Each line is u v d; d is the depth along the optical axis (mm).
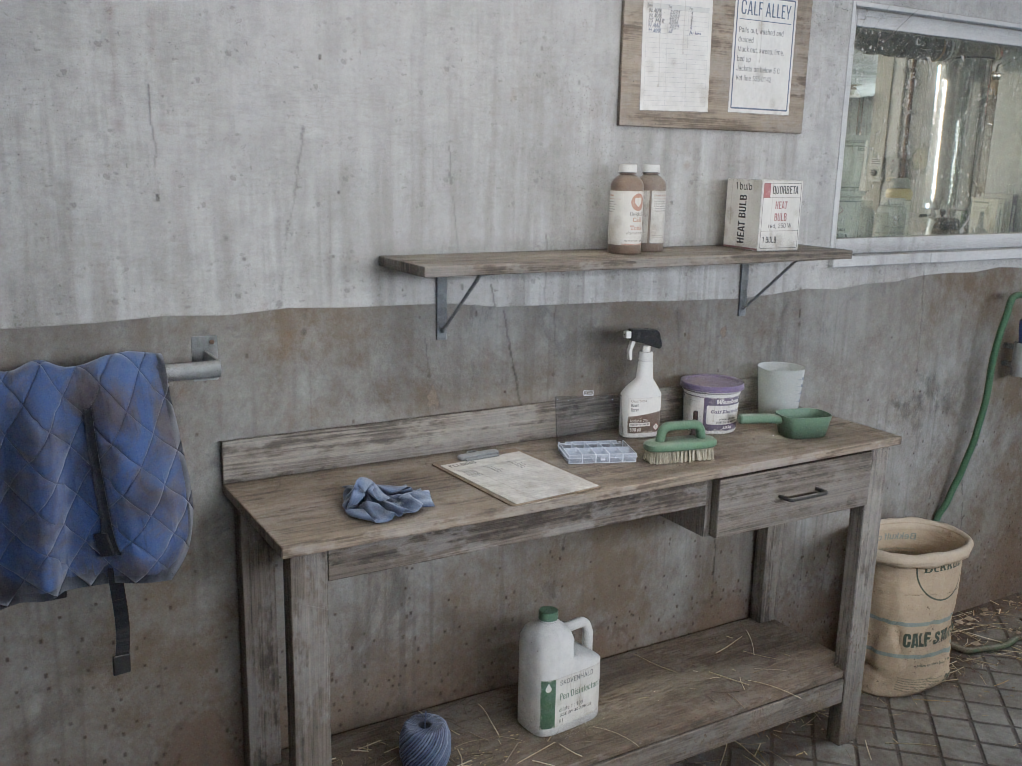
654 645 2745
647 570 2702
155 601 2024
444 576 2370
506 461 2207
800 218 2724
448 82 2117
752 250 2446
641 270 2483
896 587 2839
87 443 1763
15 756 1945
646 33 2331
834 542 3080
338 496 1971
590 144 2330
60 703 1969
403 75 2063
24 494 1714
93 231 1823
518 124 2223
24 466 1698
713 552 2817
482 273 1992
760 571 2869
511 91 2197
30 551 1737
